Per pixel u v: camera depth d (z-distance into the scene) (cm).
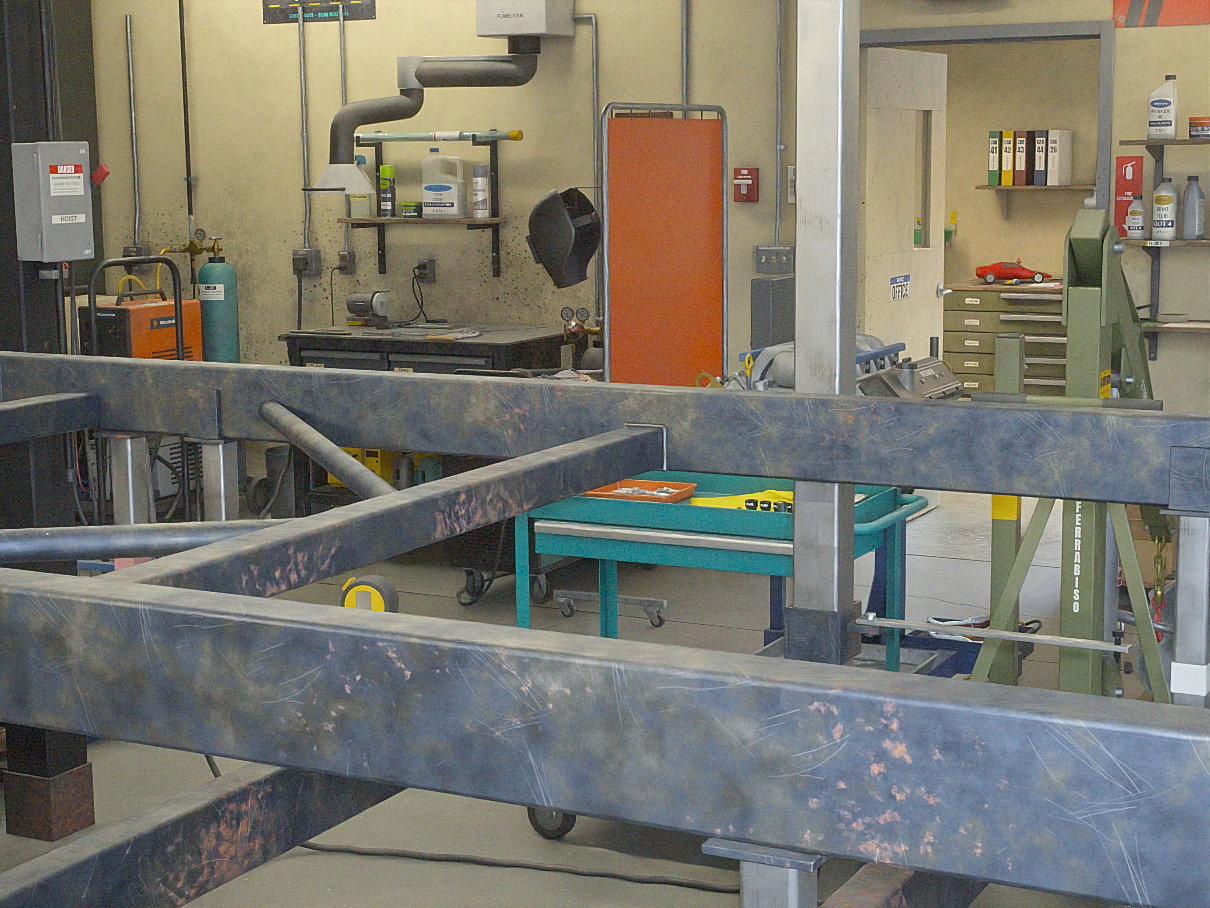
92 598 138.5
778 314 602.7
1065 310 426.6
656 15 836.1
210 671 134.4
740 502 488.7
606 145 687.8
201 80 948.7
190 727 135.9
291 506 891.5
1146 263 757.9
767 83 817.7
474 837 493.1
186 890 216.0
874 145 823.3
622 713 120.1
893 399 238.9
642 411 251.8
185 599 137.0
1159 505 223.8
